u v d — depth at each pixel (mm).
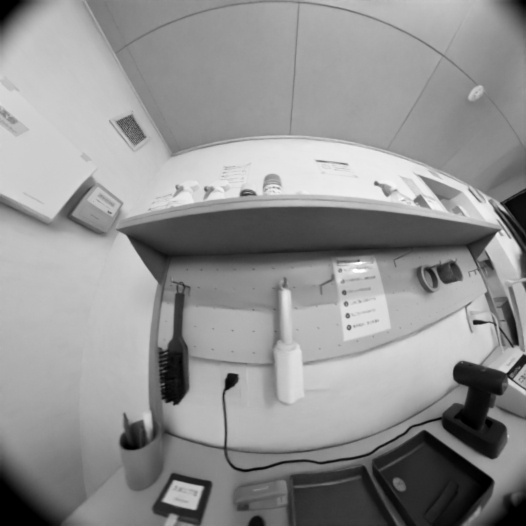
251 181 501
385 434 111
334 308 259
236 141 728
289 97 495
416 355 202
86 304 256
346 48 224
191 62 271
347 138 705
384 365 209
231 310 266
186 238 233
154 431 100
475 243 265
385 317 236
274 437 152
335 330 239
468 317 203
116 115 271
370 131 616
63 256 191
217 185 322
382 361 215
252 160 586
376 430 131
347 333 232
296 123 648
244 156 613
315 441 141
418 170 645
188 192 309
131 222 171
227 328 249
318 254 317
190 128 608
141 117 405
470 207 543
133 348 233
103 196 304
